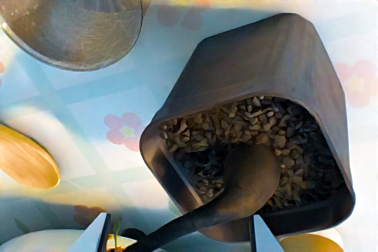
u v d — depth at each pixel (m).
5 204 0.487
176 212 0.440
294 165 0.294
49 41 0.313
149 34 0.342
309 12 0.308
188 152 0.307
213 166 0.308
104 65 0.298
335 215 0.294
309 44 0.292
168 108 0.279
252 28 0.313
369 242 0.413
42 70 0.379
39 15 0.318
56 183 0.434
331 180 0.296
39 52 0.305
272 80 0.257
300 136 0.281
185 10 0.326
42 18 0.318
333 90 0.305
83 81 0.377
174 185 0.308
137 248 0.283
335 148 0.266
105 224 0.283
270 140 0.289
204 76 0.292
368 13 0.300
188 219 0.282
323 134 0.256
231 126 0.288
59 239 0.429
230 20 0.323
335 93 0.308
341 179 0.294
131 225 0.463
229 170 0.288
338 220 0.289
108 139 0.406
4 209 0.492
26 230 0.505
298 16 0.308
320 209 0.304
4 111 0.413
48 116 0.406
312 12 0.308
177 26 0.334
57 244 0.424
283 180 0.301
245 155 0.287
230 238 0.319
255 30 0.309
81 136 0.411
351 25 0.307
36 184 0.443
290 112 0.275
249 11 0.317
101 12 0.337
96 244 0.265
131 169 0.420
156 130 0.299
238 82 0.270
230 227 0.324
